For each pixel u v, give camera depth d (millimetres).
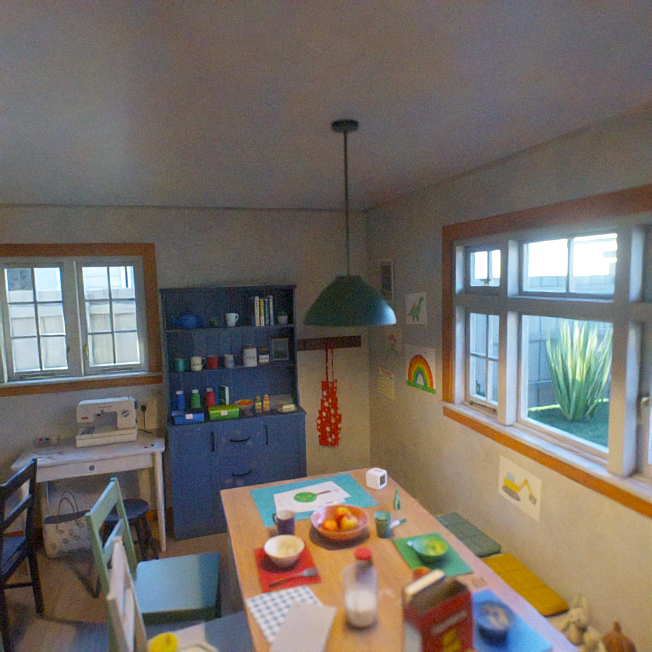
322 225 3926
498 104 1579
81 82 1319
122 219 3479
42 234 3337
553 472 2134
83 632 2564
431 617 1165
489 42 1152
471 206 2607
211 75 1296
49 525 3226
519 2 984
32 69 1232
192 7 971
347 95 1465
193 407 3605
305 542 1998
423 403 3249
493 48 1183
